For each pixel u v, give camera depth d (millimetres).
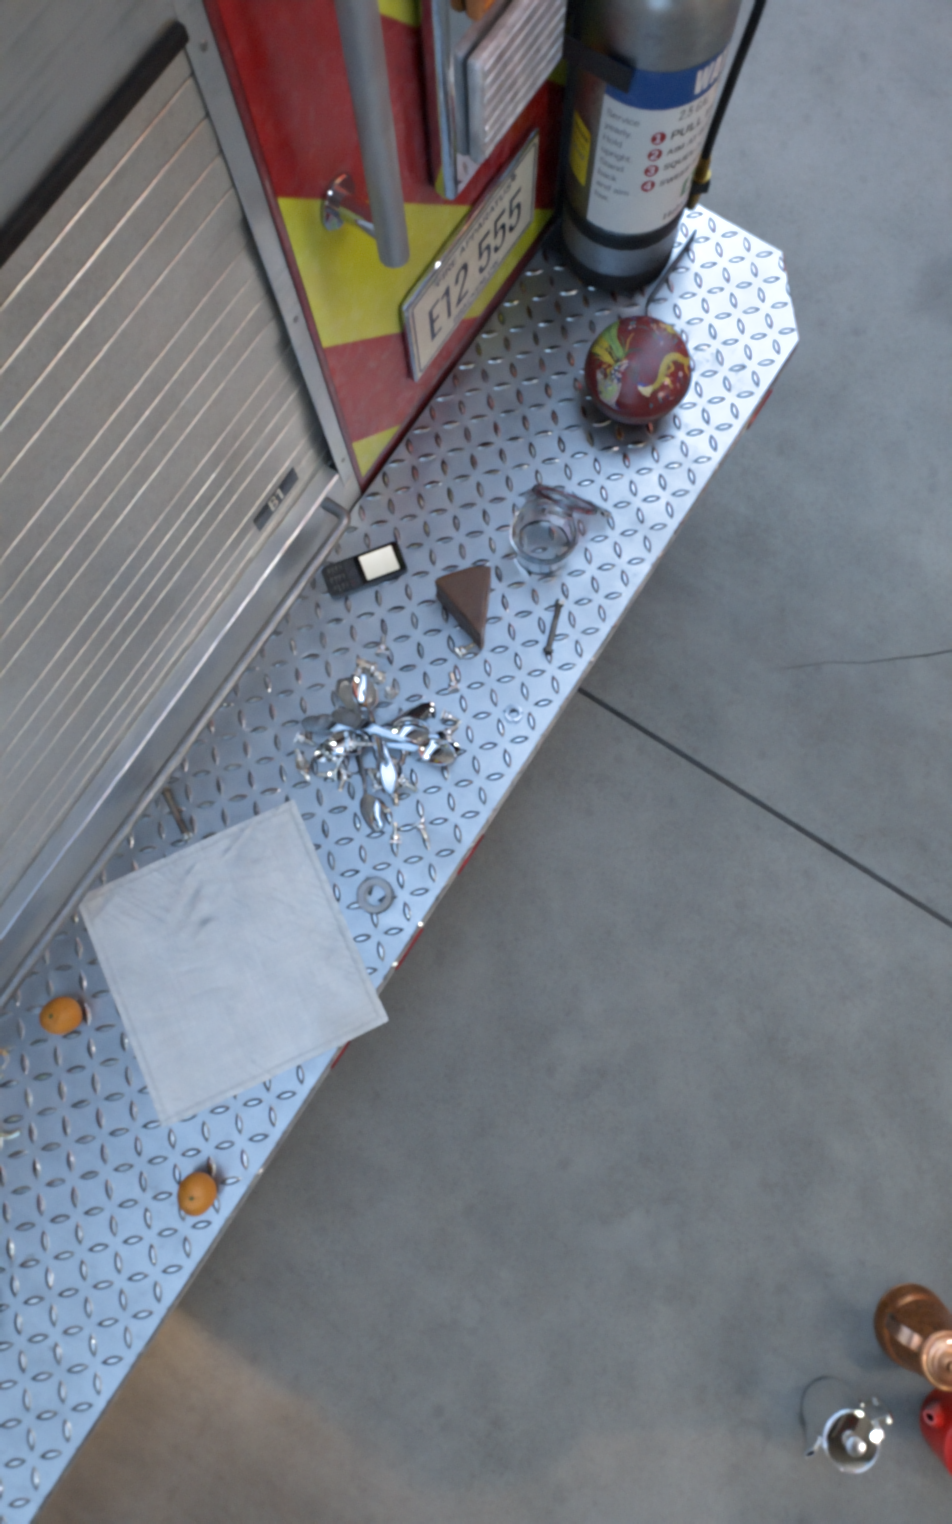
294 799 1259
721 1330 1652
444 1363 1645
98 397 738
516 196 1195
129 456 826
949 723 1841
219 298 812
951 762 1827
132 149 628
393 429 1307
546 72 976
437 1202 1691
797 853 1798
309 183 812
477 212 1122
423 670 1290
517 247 1331
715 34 988
